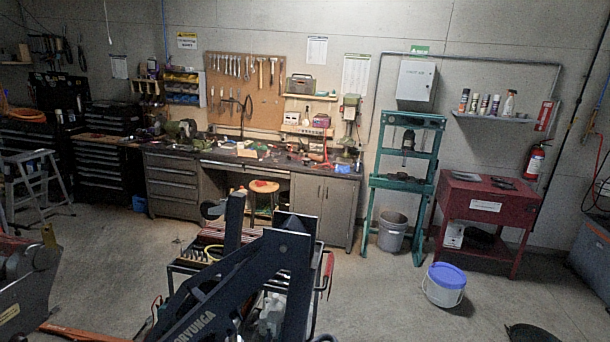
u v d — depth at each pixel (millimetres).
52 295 2520
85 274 2771
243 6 3357
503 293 2902
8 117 3733
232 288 937
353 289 2818
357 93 3403
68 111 3749
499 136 3254
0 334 1270
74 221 3565
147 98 3927
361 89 3382
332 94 3290
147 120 3992
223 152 3271
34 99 4207
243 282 921
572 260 3305
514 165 3315
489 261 3369
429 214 3681
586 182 3225
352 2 3132
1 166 4239
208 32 3524
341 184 3073
